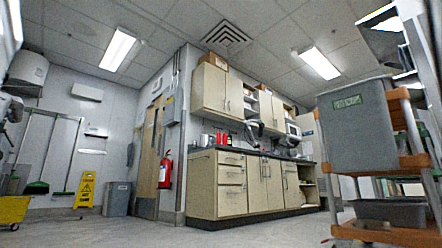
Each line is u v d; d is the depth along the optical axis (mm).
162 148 2991
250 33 2946
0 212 2059
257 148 2811
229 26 2799
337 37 3038
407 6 1339
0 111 1422
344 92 991
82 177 3466
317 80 4240
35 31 2874
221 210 2064
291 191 3052
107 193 3471
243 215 2284
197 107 2683
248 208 2347
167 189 2506
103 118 3956
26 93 3218
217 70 2930
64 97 3600
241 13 2610
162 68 3727
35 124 3251
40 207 3071
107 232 2020
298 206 3090
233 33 2909
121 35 2858
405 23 1327
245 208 2305
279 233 1907
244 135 3531
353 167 914
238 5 2496
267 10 2569
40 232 2048
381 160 849
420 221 1061
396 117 1278
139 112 4248
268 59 3542
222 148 2286
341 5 2507
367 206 1214
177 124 2806
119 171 3933
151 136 3425
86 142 3670
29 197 2234
